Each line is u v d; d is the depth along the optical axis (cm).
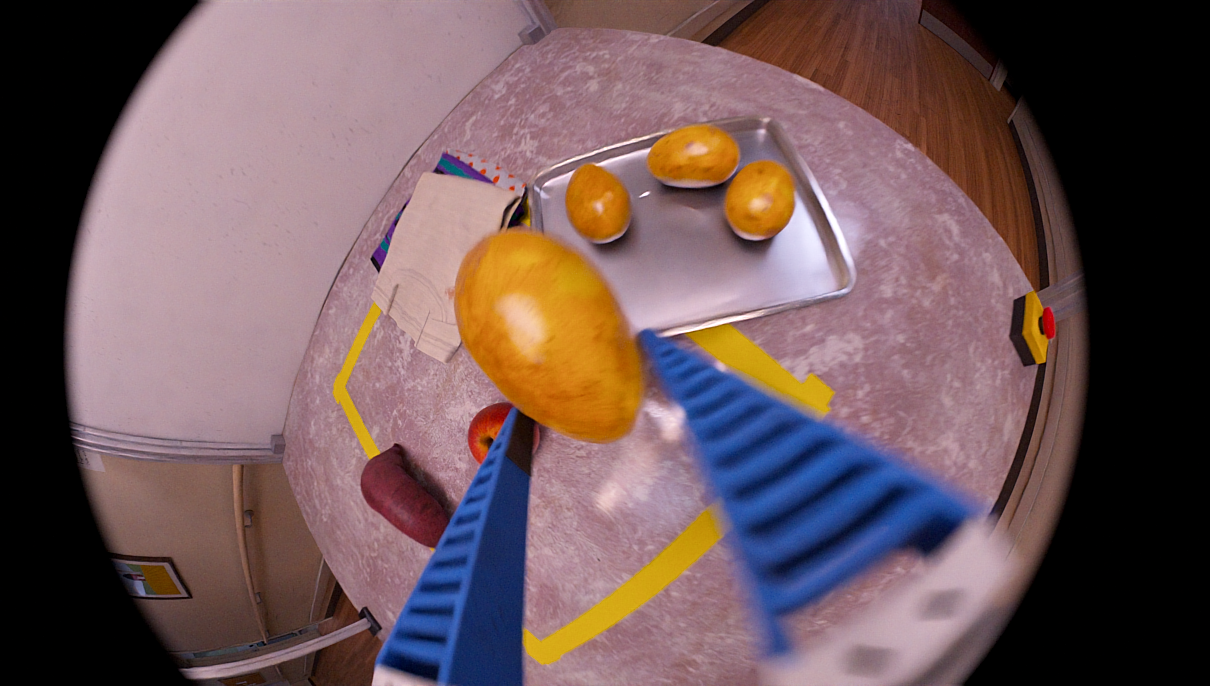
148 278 14.3
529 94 41.4
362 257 49.5
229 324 34.9
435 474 36.0
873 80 72.2
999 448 10.6
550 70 41.2
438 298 36.8
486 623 5.5
